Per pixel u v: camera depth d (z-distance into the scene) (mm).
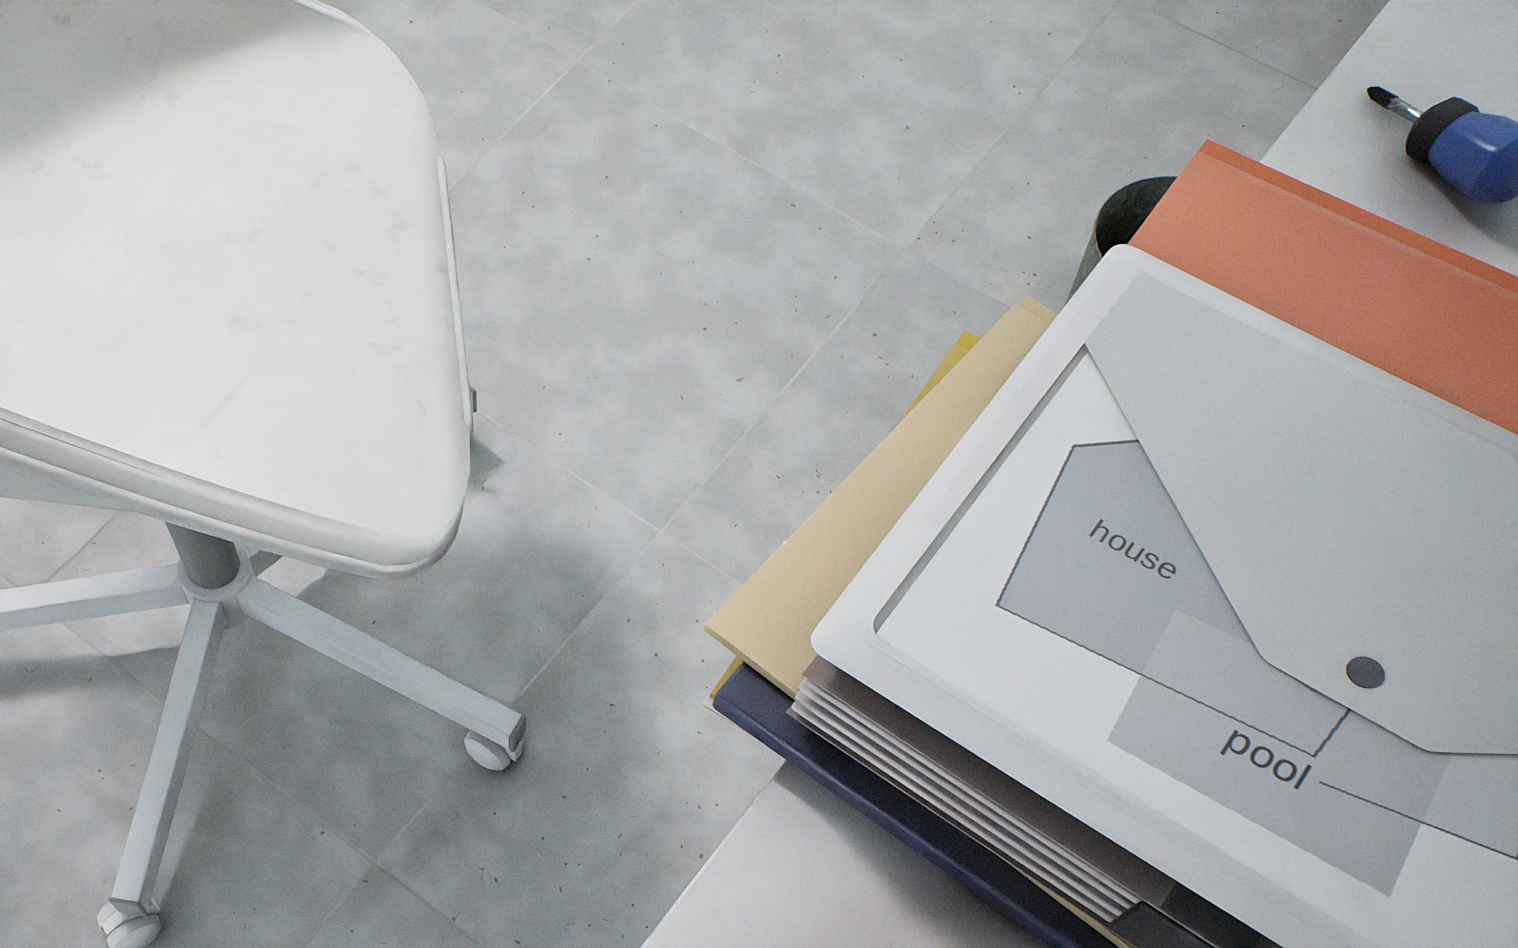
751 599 647
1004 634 565
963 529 583
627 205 1698
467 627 1492
